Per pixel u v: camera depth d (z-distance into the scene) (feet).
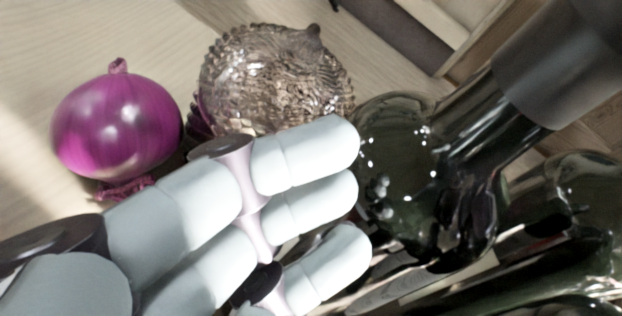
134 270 0.194
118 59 0.859
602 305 0.463
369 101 0.489
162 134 0.816
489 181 0.423
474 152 0.389
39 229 0.195
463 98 0.388
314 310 0.590
